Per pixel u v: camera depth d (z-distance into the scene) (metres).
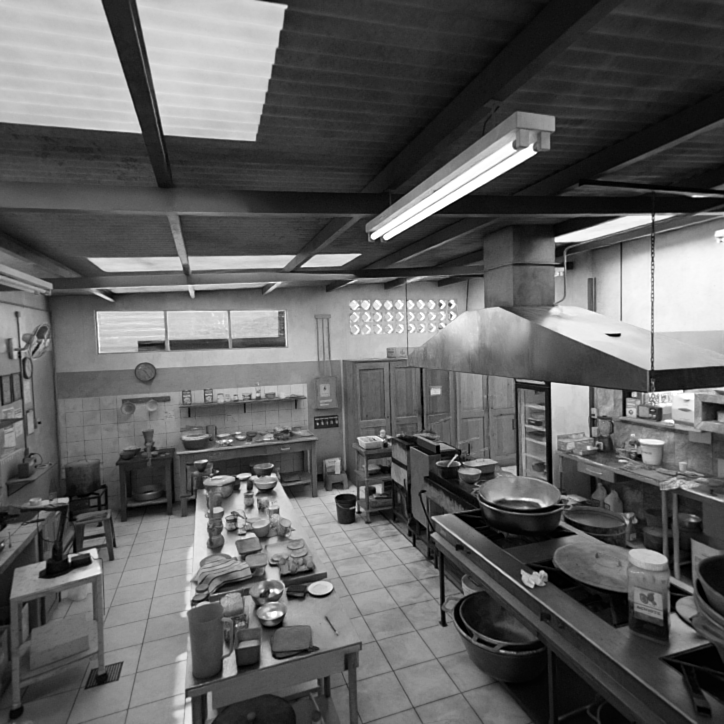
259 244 3.842
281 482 6.713
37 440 5.573
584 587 2.615
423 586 4.259
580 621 2.318
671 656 2.078
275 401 7.206
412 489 5.226
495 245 4.066
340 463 7.139
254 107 1.598
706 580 2.030
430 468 4.824
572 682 2.924
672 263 4.747
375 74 1.432
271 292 7.131
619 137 2.129
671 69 1.590
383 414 7.185
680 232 4.662
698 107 1.848
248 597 2.553
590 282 5.592
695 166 2.693
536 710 2.719
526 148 1.283
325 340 7.432
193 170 2.111
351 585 4.313
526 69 1.282
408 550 4.973
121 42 1.047
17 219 2.681
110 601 4.227
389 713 2.869
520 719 2.808
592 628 2.264
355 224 3.391
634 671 1.986
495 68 1.394
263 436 6.854
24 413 5.181
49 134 1.683
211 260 4.391
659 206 2.865
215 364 6.902
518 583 2.668
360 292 7.596
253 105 1.592
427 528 4.773
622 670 2.020
